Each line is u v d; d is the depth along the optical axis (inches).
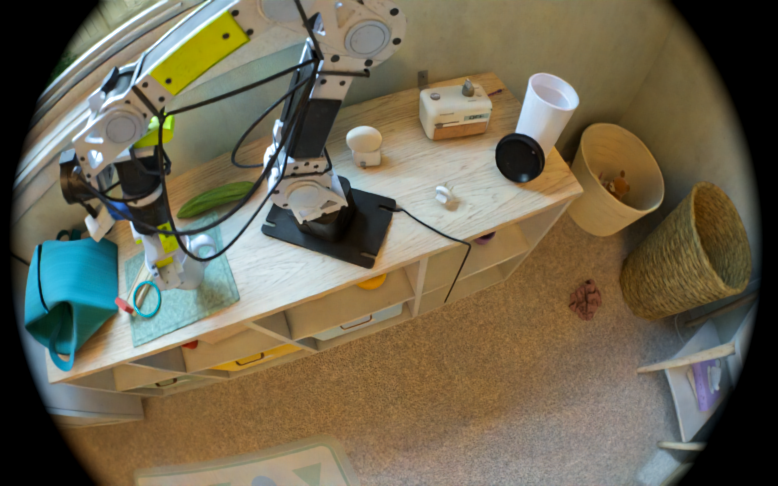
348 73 11.54
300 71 12.81
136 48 16.44
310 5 8.14
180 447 37.35
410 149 24.89
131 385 29.00
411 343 43.06
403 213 22.82
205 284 21.39
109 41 14.52
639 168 42.80
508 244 33.67
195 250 17.64
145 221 12.85
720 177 28.53
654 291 35.04
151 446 36.99
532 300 44.20
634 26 25.62
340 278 21.29
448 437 37.89
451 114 22.48
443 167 24.12
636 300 39.71
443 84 27.71
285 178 15.05
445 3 20.73
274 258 22.04
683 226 27.79
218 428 38.91
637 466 31.97
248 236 22.79
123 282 21.91
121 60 16.44
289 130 10.29
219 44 8.18
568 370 39.90
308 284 21.24
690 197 26.81
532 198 22.83
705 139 29.22
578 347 41.00
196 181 25.12
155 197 12.94
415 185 23.63
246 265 21.95
